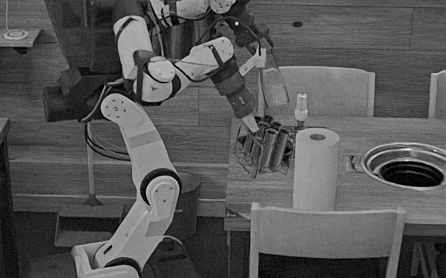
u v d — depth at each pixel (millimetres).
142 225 3319
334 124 3445
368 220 2662
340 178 3083
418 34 3942
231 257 2917
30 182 4271
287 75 3592
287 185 3039
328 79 3595
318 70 3593
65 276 3293
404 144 3303
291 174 3104
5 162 3504
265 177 3085
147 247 3362
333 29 3948
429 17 3909
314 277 3129
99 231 4164
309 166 2794
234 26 3263
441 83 3569
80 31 2915
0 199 3569
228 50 2812
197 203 4107
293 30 3956
